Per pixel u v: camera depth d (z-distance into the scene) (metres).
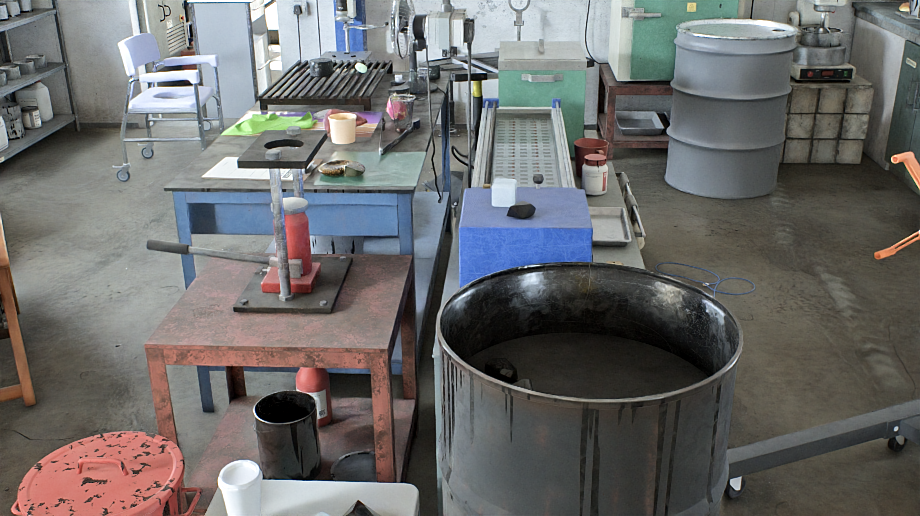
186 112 5.256
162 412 2.325
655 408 1.527
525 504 1.629
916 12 5.262
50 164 5.737
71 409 3.131
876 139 5.553
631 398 1.510
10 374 3.353
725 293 3.902
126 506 1.987
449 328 1.879
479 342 2.008
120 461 2.069
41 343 3.570
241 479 1.974
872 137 5.615
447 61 4.851
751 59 4.703
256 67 6.274
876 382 3.228
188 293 2.515
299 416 2.628
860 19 5.834
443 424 1.792
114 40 6.274
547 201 2.216
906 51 5.101
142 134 6.358
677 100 5.031
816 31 5.544
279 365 2.250
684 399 1.545
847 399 3.128
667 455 1.577
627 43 5.419
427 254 3.793
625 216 3.006
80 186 5.332
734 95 4.779
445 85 4.028
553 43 4.130
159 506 2.016
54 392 3.234
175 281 4.090
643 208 4.877
